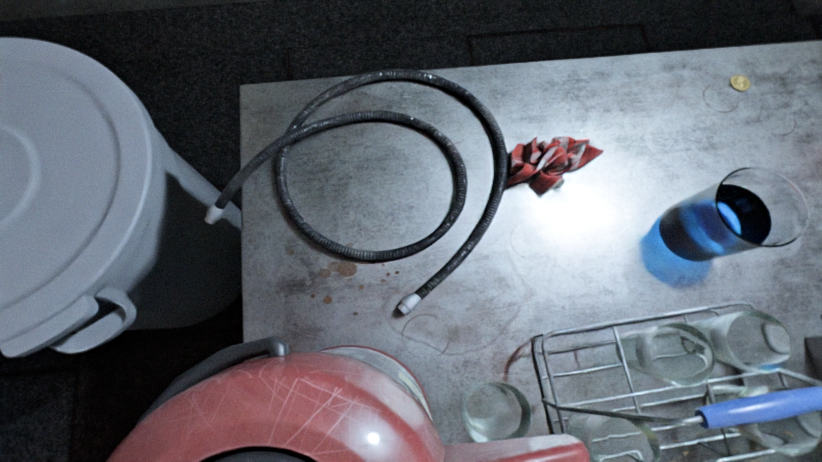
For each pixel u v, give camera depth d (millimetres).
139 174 690
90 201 684
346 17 1606
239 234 1209
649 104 556
